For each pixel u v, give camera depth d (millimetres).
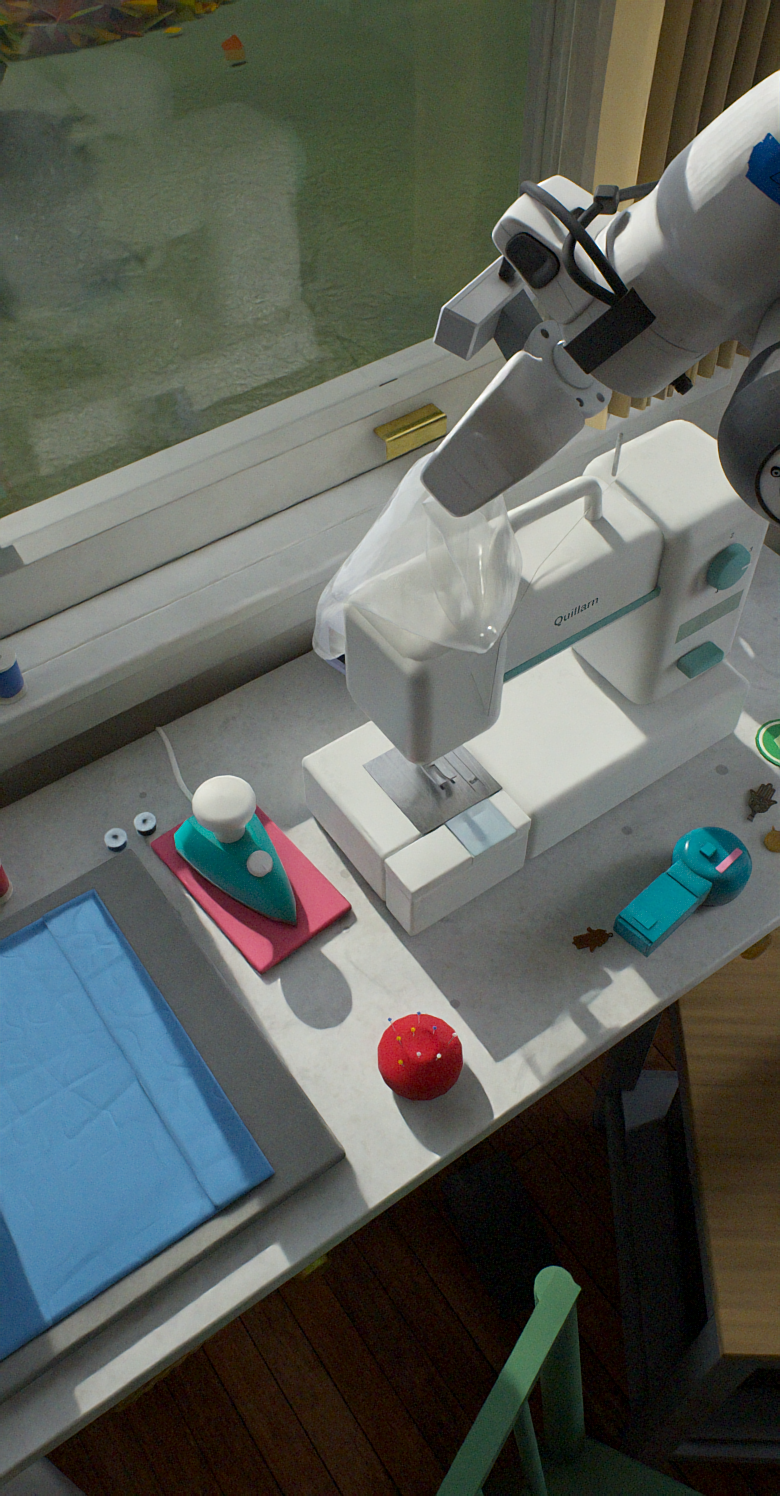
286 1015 999
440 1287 1574
